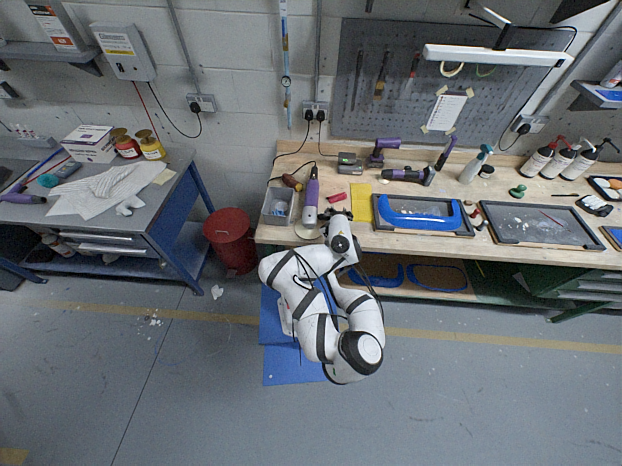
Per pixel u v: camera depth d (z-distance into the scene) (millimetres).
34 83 1357
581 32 1027
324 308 690
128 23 1089
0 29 1163
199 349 1655
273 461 1327
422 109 1306
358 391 1536
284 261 757
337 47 1128
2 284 1769
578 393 1567
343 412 1468
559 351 1719
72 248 1828
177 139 1584
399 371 1611
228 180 1842
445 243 1159
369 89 1262
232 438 1380
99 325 1729
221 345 1674
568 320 1858
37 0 980
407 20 1035
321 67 1197
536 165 1406
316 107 1314
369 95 1267
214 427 1407
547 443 1410
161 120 1484
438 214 1246
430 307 1886
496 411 1495
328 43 1118
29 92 1401
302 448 1363
